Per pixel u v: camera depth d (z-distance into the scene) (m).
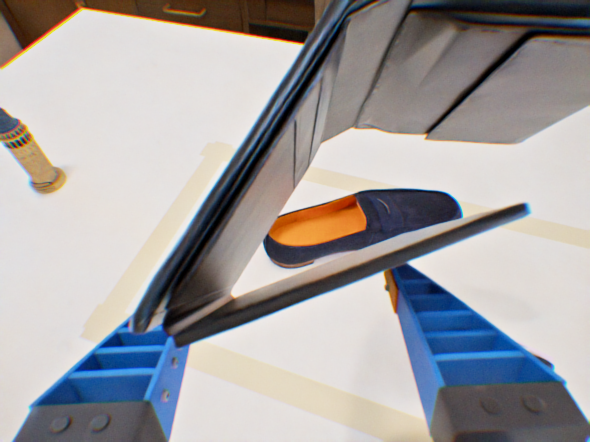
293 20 1.223
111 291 0.545
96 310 0.529
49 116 0.776
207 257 0.102
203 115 0.768
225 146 0.714
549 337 0.494
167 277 0.091
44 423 0.103
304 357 0.486
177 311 0.103
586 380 0.463
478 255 0.567
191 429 0.441
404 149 0.700
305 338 0.500
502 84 0.142
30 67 0.880
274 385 0.467
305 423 0.442
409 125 0.193
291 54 0.889
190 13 1.266
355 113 0.192
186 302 0.110
